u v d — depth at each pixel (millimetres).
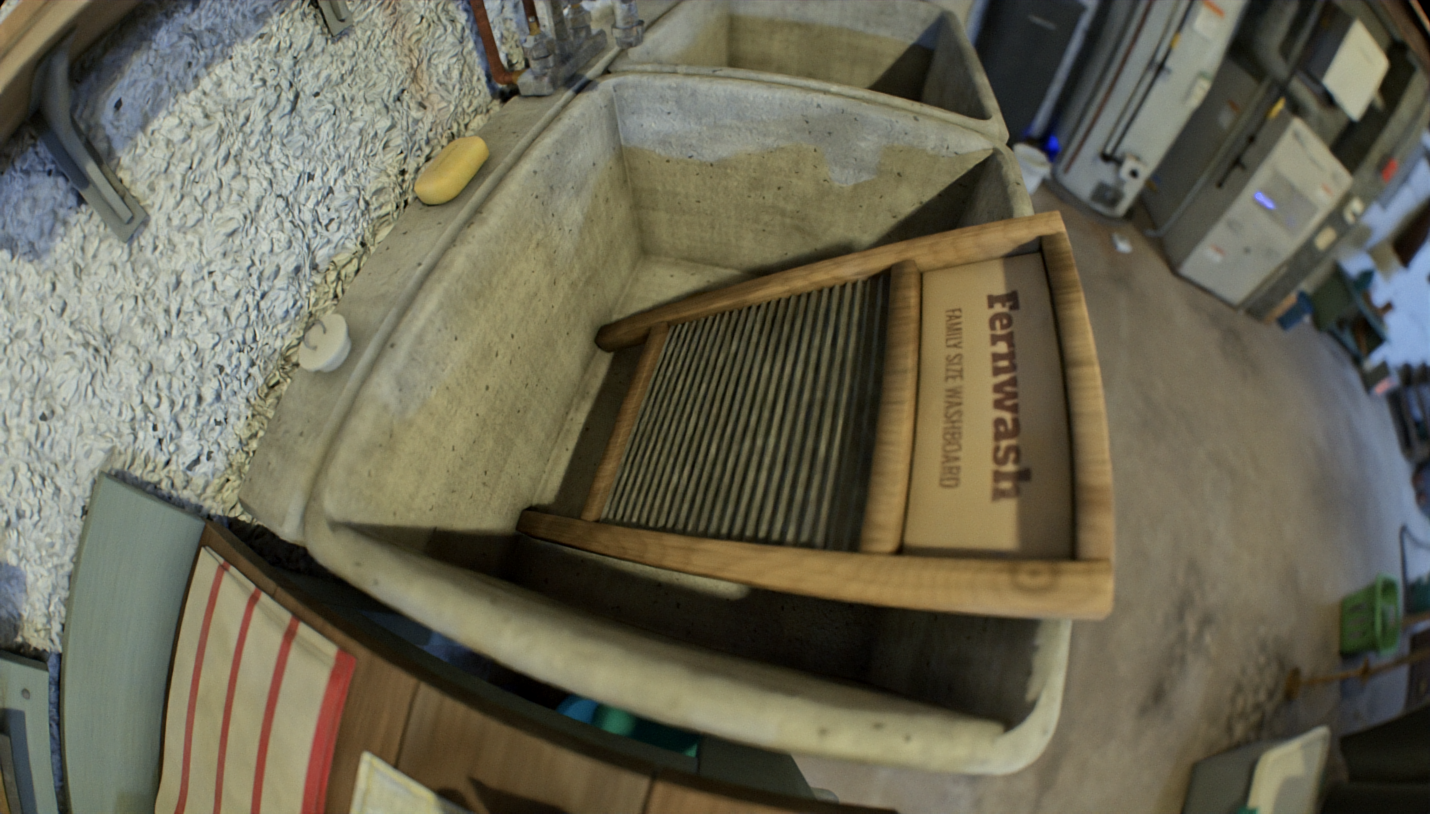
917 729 202
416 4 325
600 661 221
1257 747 577
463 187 375
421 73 390
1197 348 1331
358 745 191
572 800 188
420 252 352
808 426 376
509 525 532
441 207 377
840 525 316
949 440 299
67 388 119
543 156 412
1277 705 680
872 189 531
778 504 356
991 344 311
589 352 658
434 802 180
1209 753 694
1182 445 1153
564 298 543
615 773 195
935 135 435
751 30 840
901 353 337
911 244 383
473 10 374
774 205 601
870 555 278
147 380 197
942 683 311
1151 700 824
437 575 248
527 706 310
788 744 205
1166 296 1447
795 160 527
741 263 722
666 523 420
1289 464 1081
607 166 547
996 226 333
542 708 320
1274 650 780
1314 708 598
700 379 490
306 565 398
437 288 335
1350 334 1298
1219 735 711
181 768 147
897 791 821
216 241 236
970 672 277
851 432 345
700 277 739
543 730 218
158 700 167
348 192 362
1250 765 472
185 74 140
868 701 249
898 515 285
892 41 772
